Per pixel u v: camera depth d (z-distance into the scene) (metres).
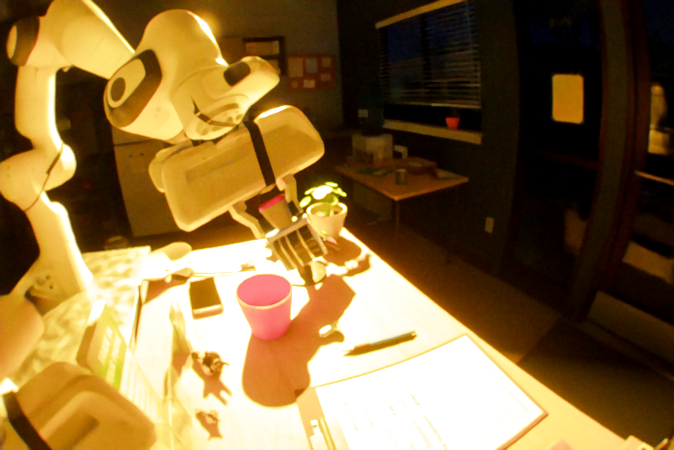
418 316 0.496
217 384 0.357
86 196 2.564
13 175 0.416
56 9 0.342
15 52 0.337
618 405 0.451
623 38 0.799
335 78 3.889
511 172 1.702
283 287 0.520
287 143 0.352
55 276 0.511
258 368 0.398
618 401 0.471
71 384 0.081
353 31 3.434
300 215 3.439
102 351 0.204
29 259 2.074
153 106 0.329
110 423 0.089
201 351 0.427
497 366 0.327
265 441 0.260
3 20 1.767
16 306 0.066
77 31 0.345
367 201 2.951
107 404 0.093
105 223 2.715
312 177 2.249
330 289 0.617
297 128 0.366
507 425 0.216
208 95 0.305
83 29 0.351
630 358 0.649
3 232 2.086
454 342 0.406
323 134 3.407
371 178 2.174
